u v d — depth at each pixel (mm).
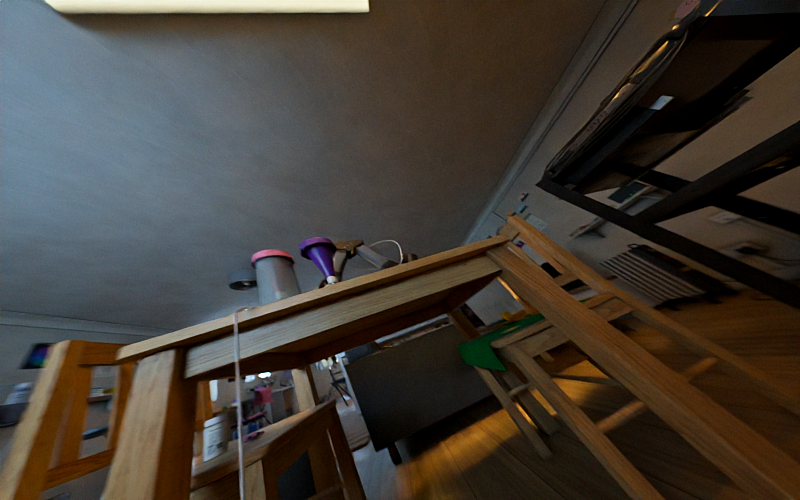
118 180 1154
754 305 1036
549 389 418
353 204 1969
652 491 322
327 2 846
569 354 1414
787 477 253
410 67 1171
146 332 2611
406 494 682
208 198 1423
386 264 779
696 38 498
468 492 588
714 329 956
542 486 515
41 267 1435
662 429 540
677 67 558
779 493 250
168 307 2376
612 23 1291
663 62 496
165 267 1832
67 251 1401
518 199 2468
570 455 574
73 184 1099
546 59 1404
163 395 321
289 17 867
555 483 509
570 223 2078
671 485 406
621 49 1313
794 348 638
